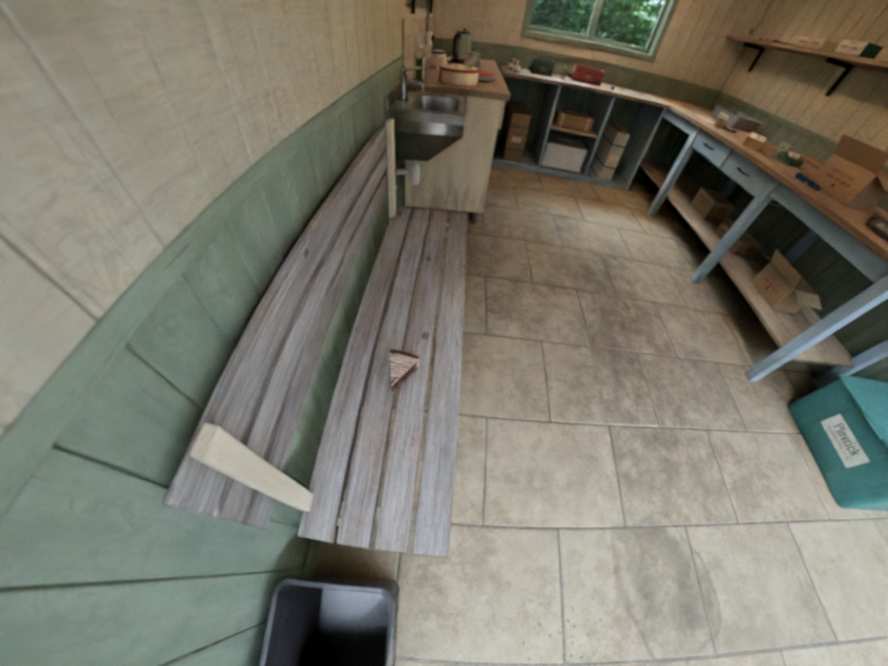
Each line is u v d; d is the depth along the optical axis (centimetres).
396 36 119.4
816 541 99.3
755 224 204.4
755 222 204.4
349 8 68.2
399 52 130.0
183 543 37.1
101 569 25.2
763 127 193.7
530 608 89.0
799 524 103.7
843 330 142.5
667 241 232.9
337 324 105.2
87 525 24.0
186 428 38.3
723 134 173.8
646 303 182.3
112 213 24.8
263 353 47.3
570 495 112.6
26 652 18.2
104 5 19.7
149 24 23.8
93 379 24.3
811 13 152.8
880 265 93.2
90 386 24.1
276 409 53.2
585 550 100.4
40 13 16.1
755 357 161.6
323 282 70.4
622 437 127.9
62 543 21.7
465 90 147.4
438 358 92.2
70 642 21.6
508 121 265.8
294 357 59.4
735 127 195.1
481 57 244.0
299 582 60.4
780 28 173.8
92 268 23.7
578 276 191.5
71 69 18.8
